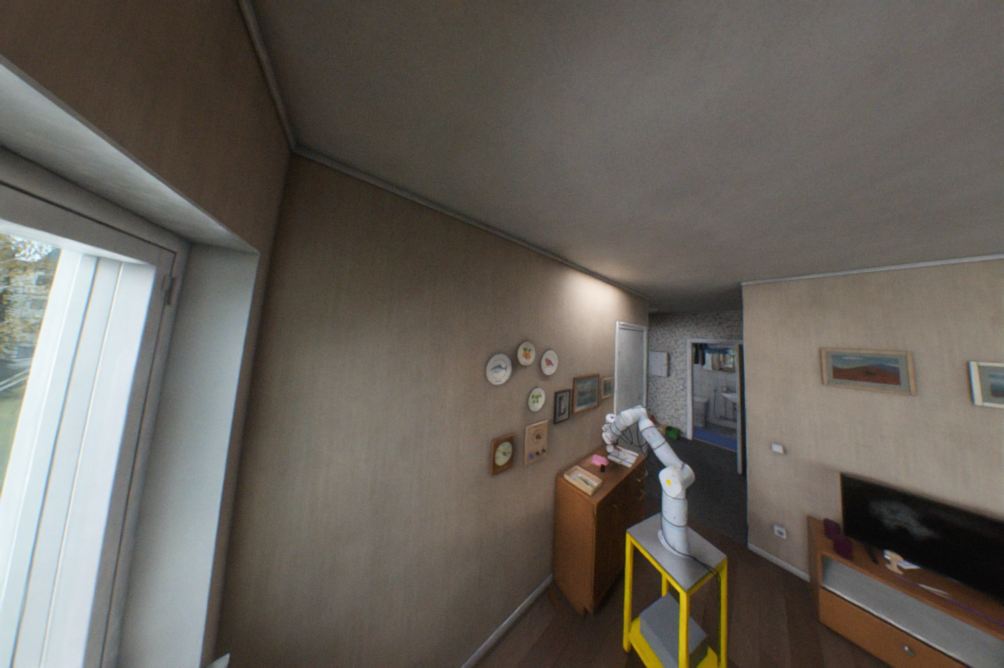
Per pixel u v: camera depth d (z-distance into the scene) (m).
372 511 0.832
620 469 1.678
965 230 0.958
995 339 1.133
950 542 1.086
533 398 1.444
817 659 1.133
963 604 1.009
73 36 0.184
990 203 0.777
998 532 1.000
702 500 2.365
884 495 1.251
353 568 0.782
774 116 0.546
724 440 3.893
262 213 0.583
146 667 0.446
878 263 1.392
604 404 2.091
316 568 0.715
